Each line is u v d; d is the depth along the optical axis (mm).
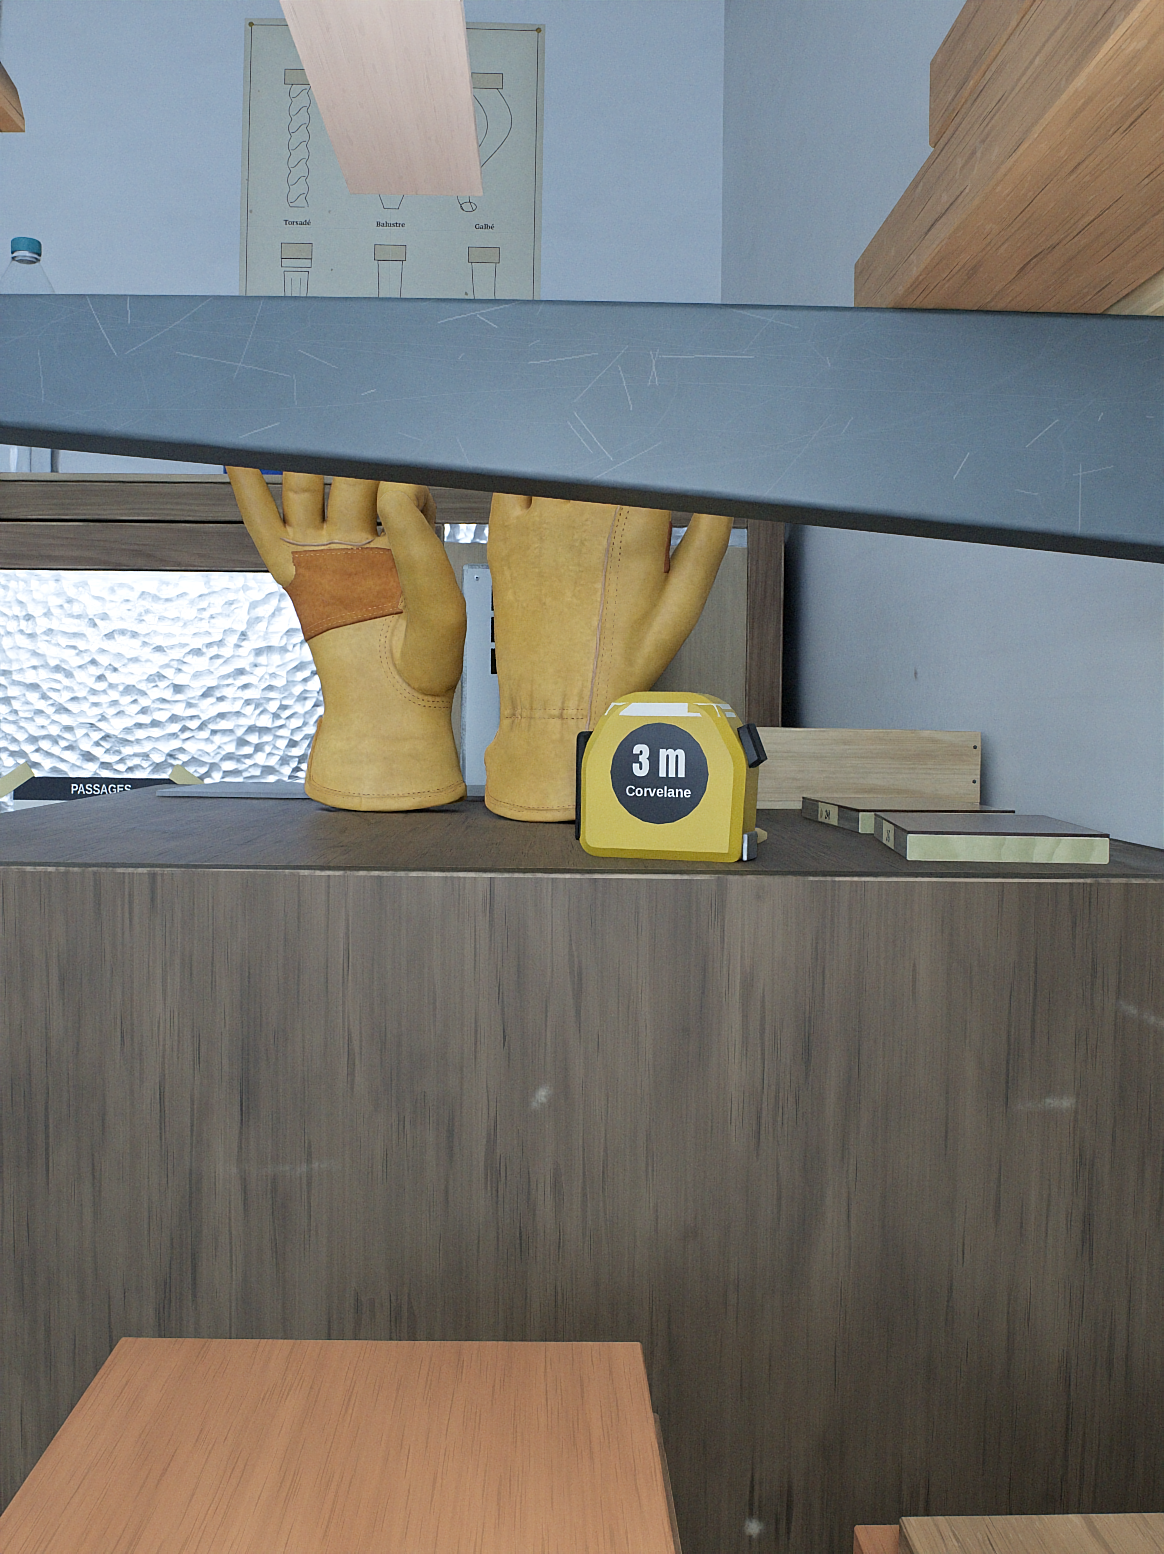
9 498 1610
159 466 2518
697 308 343
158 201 2500
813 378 344
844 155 1468
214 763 1631
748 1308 550
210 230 2504
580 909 543
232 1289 546
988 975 548
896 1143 549
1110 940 548
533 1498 323
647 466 344
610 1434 353
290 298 341
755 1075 547
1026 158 251
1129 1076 550
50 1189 543
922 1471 554
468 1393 374
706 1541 554
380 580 867
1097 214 278
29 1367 545
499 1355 397
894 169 1253
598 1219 548
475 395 342
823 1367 552
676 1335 550
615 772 602
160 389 341
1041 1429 555
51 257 2500
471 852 621
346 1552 301
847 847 669
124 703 1627
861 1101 548
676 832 595
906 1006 547
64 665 1624
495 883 542
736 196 2325
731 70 2402
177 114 2495
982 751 988
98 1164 543
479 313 342
